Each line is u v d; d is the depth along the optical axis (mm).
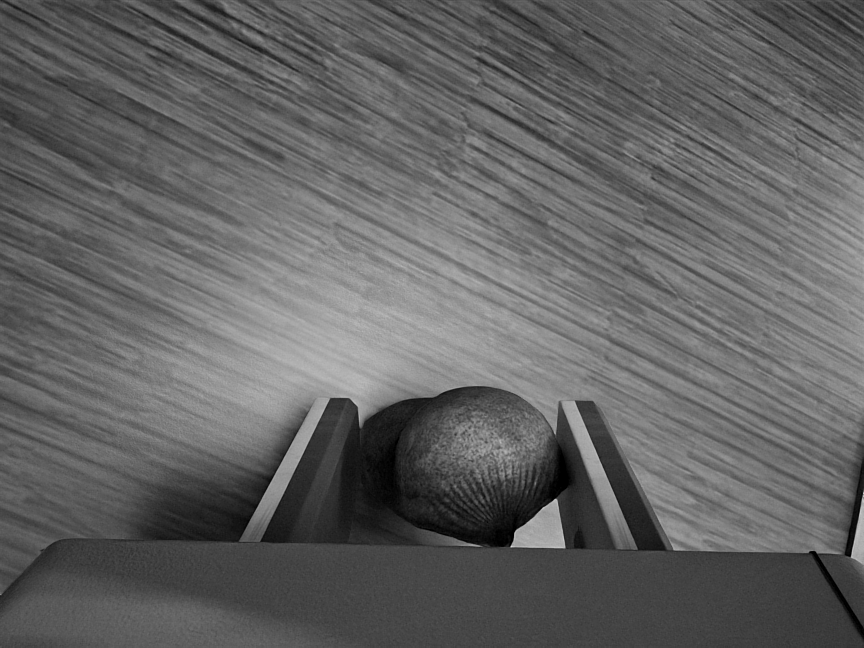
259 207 159
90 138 151
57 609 62
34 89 150
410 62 175
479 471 108
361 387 159
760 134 202
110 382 145
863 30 220
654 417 178
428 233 169
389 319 163
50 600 63
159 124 156
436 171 172
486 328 170
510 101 181
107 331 146
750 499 182
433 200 171
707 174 195
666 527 174
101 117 153
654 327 182
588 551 68
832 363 196
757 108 203
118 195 151
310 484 100
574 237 180
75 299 146
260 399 153
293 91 166
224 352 152
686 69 198
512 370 170
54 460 140
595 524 96
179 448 147
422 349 164
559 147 183
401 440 120
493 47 182
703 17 203
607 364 177
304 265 160
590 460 106
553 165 182
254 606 62
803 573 65
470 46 180
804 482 187
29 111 149
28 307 143
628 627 59
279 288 157
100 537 140
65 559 68
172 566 67
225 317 153
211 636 59
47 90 151
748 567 66
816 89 210
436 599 62
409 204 169
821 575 65
